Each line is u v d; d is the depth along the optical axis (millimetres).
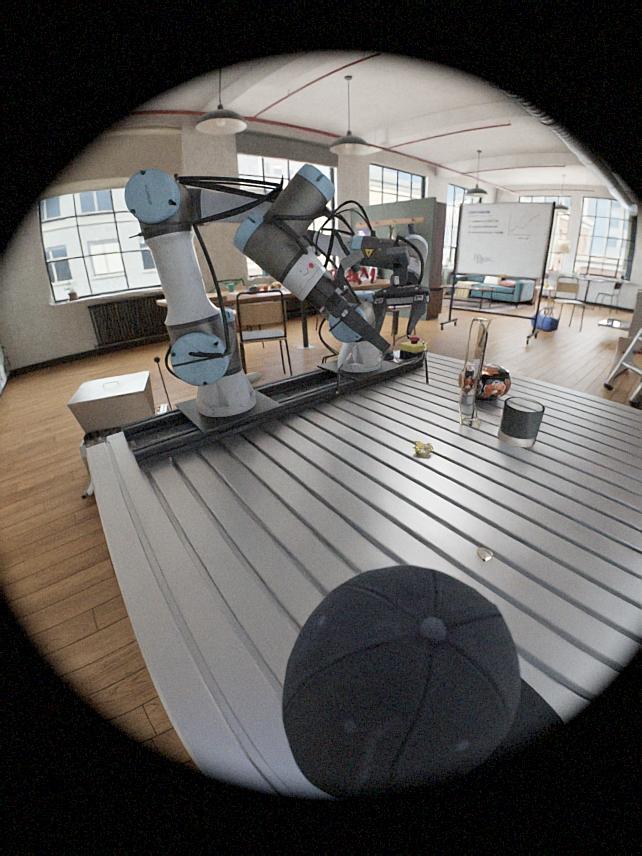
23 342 3659
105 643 959
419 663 170
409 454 601
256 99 3272
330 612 225
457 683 161
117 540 422
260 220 455
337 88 3529
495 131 4737
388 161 6337
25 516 1481
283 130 4796
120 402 1706
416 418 743
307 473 555
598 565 365
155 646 297
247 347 4339
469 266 4612
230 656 293
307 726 185
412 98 3781
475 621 193
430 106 4011
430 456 594
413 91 3555
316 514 467
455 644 177
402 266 591
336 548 414
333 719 171
